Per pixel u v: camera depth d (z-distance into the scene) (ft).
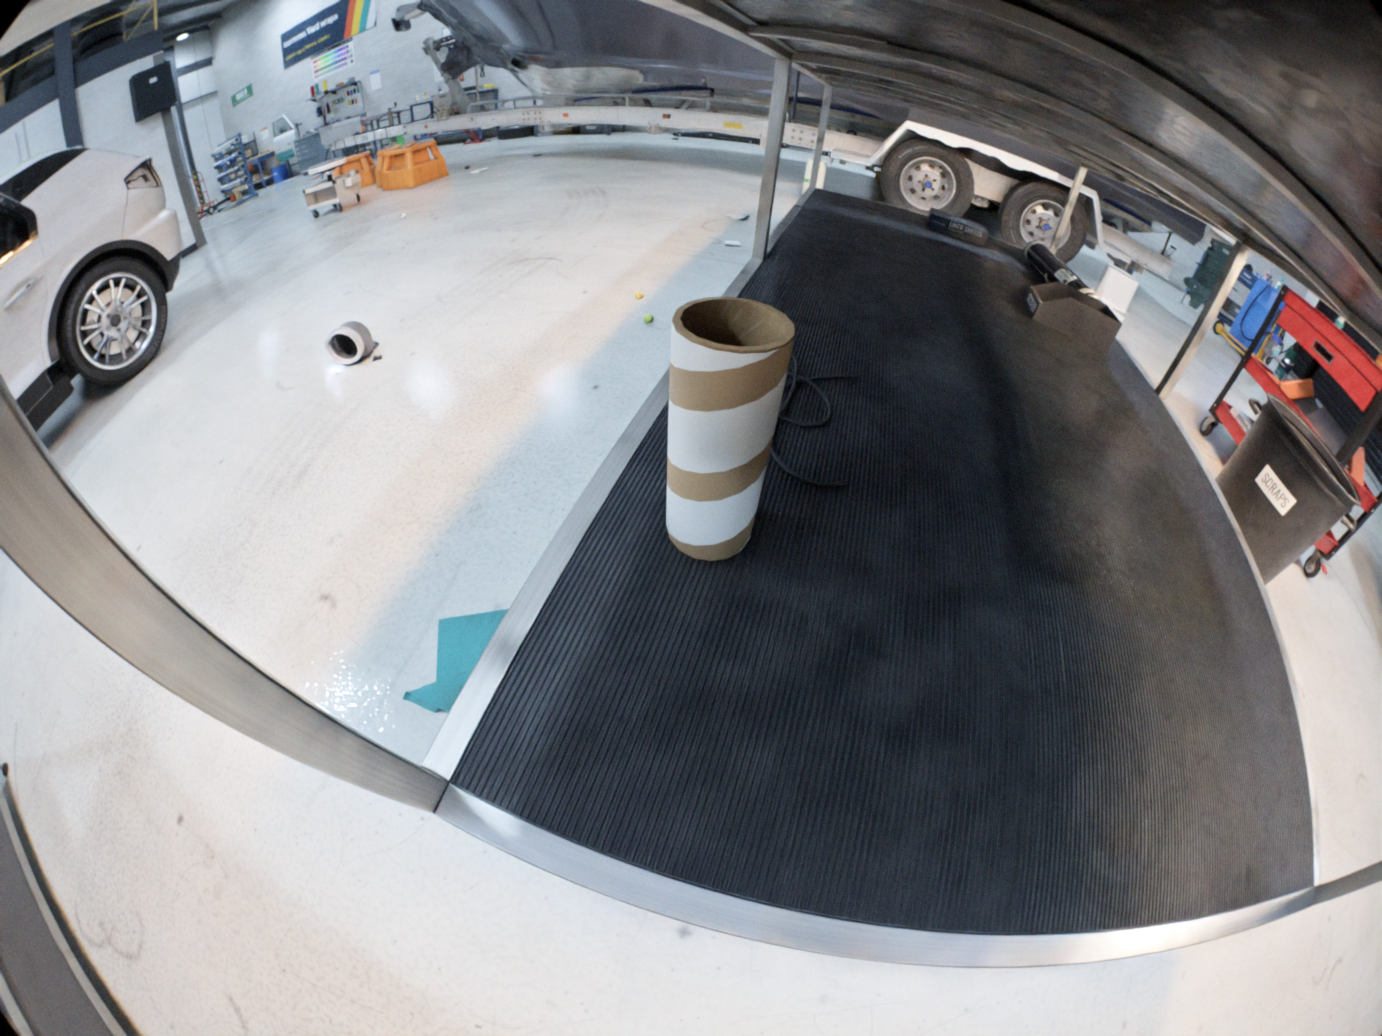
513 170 11.248
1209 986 0.899
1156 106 0.600
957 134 7.291
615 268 5.682
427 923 1.456
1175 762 1.069
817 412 2.103
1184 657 1.343
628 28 7.153
